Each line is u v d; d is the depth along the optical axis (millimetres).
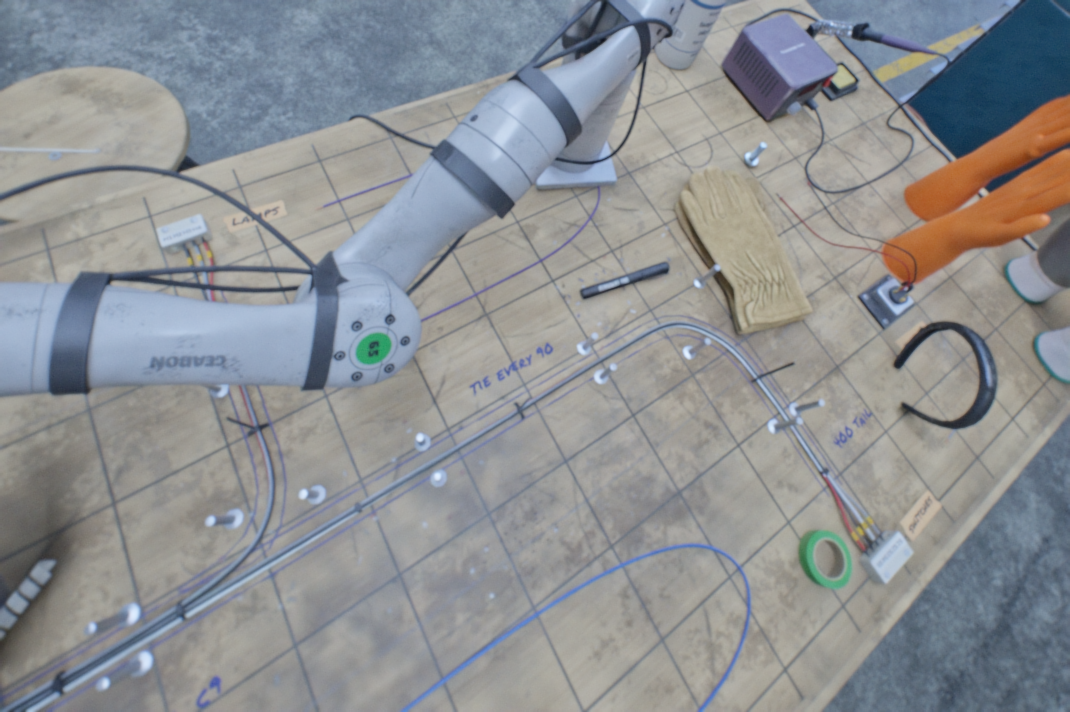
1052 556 1604
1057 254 830
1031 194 668
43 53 1651
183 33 1794
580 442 632
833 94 1009
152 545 505
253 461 553
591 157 765
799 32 935
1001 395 792
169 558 503
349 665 495
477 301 684
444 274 692
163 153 910
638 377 684
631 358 694
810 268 824
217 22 1845
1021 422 778
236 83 1749
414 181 486
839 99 1028
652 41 545
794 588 608
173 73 1716
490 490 588
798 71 885
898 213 920
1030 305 888
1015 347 840
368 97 1836
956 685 1384
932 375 782
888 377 764
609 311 718
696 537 611
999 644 1454
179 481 532
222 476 541
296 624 501
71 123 900
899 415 740
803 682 568
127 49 1720
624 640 551
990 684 1403
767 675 564
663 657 551
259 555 518
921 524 674
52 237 610
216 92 1718
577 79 498
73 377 325
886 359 778
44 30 1688
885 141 1000
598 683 529
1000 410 780
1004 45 1472
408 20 2040
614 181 804
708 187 802
